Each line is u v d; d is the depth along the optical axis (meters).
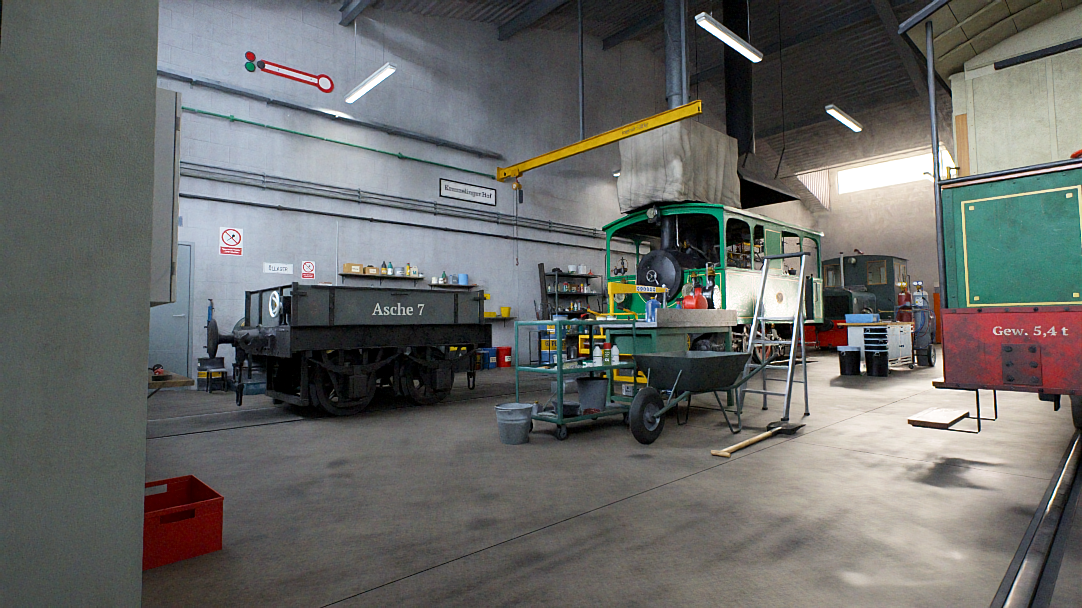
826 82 15.140
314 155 8.727
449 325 5.727
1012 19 3.539
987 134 3.800
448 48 10.597
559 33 12.759
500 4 10.632
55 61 1.100
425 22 10.270
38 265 1.068
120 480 1.137
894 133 16.719
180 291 7.401
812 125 16.526
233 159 7.925
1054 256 2.889
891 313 15.834
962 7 3.299
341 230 8.967
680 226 11.398
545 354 10.582
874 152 17.801
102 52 1.152
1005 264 3.036
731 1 11.980
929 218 19.695
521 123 11.802
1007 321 2.970
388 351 6.588
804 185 20.627
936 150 3.278
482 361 10.282
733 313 5.514
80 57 1.127
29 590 1.036
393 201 9.581
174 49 7.494
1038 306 2.877
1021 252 2.987
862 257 16.442
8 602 1.017
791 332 10.921
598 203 13.407
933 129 3.290
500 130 11.389
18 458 1.035
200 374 7.276
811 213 22.564
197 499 2.325
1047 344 2.849
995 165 3.762
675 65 10.213
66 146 1.105
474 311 6.025
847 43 13.696
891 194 20.643
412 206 9.887
